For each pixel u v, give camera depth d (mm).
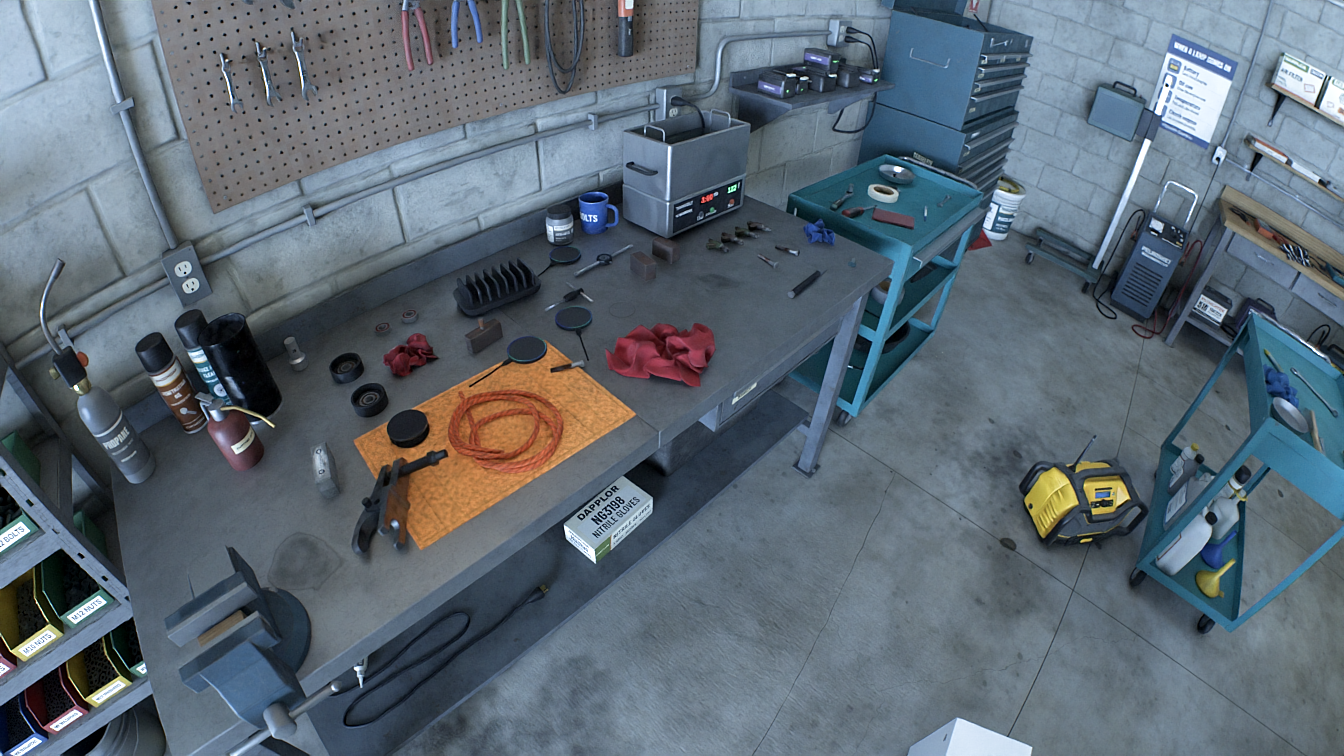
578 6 1229
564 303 1284
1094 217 3296
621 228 1564
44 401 756
